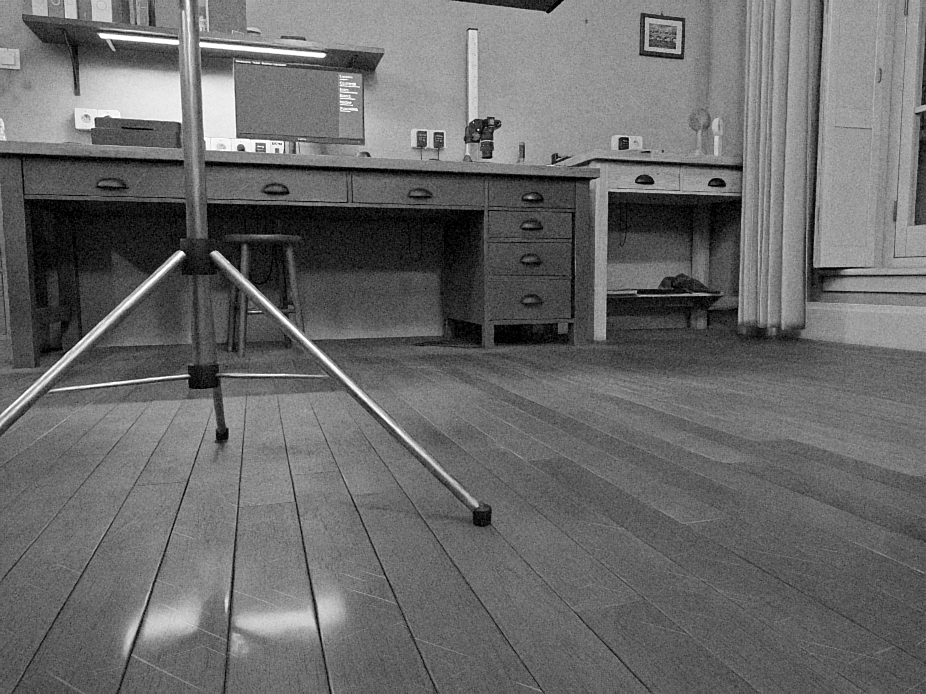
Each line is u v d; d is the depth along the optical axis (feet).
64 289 9.124
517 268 8.981
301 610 1.956
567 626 1.858
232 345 8.890
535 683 1.600
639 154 9.981
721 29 11.862
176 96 9.671
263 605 1.987
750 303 9.907
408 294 10.938
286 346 9.258
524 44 11.143
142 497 2.978
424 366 7.300
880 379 6.193
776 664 1.671
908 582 2.110
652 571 2.201
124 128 7.707
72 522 2.678
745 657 1.702
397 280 10.864
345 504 2.869
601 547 2.398
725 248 11.958
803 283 9.358
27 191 7.233
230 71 9.853
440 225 10.994
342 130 9.570
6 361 7.962
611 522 2.640
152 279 2.653
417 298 10.989
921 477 3.198
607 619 1.894
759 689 1.570
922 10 9.147
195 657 1.717
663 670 1.647
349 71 9.524
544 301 9.139
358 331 10.751
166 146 7.686
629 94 11.791
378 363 7.593
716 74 12.029
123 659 1.710
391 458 3.597
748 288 9.988
